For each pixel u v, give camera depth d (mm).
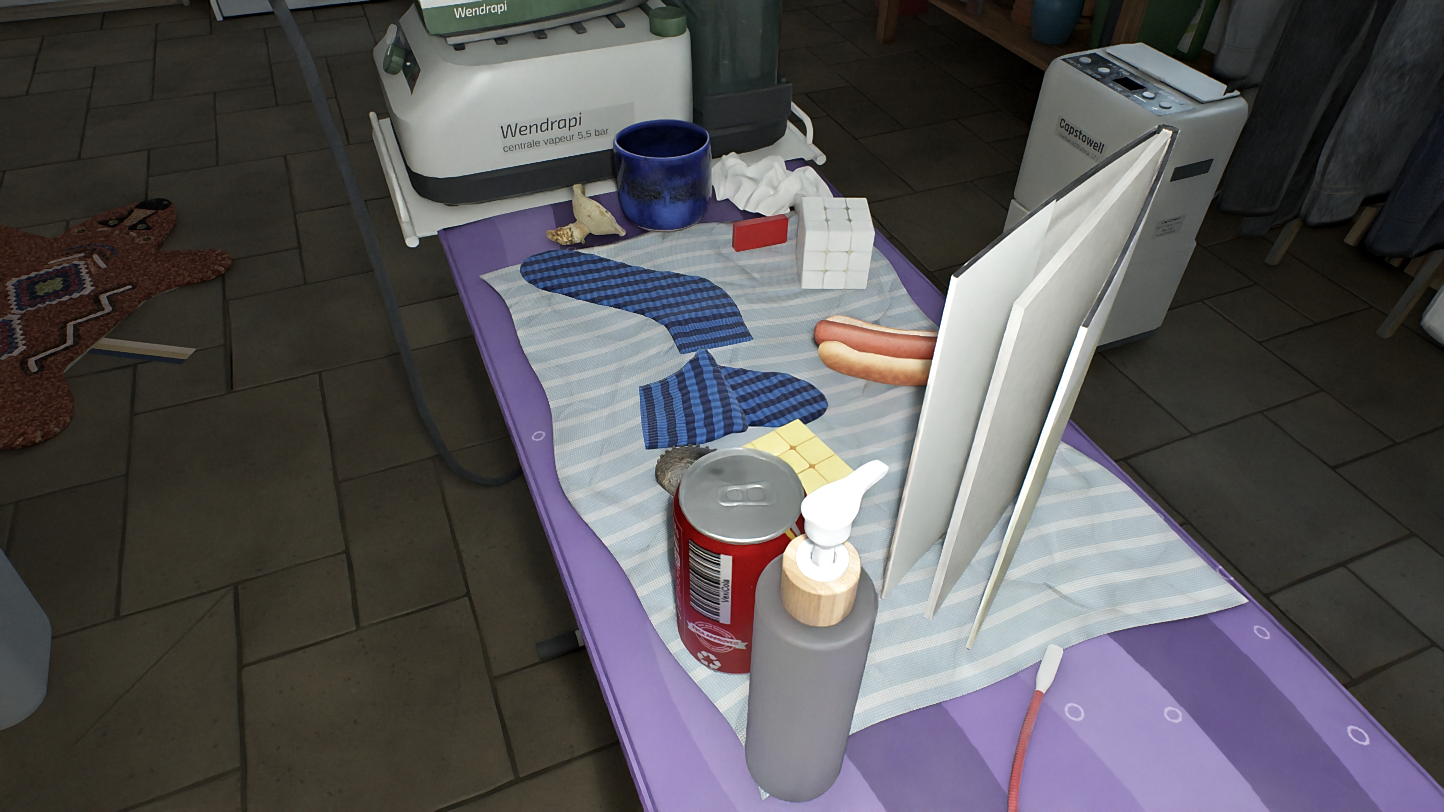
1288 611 1492
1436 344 2012
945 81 3012
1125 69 1728
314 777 1270
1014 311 371
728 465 455
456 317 2043
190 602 1479
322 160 2565
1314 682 506
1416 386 1907
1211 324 2056
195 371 1896
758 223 792
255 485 1666
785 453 545
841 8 3495
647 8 894
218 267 2146
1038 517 584
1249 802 452
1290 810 450
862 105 2872
